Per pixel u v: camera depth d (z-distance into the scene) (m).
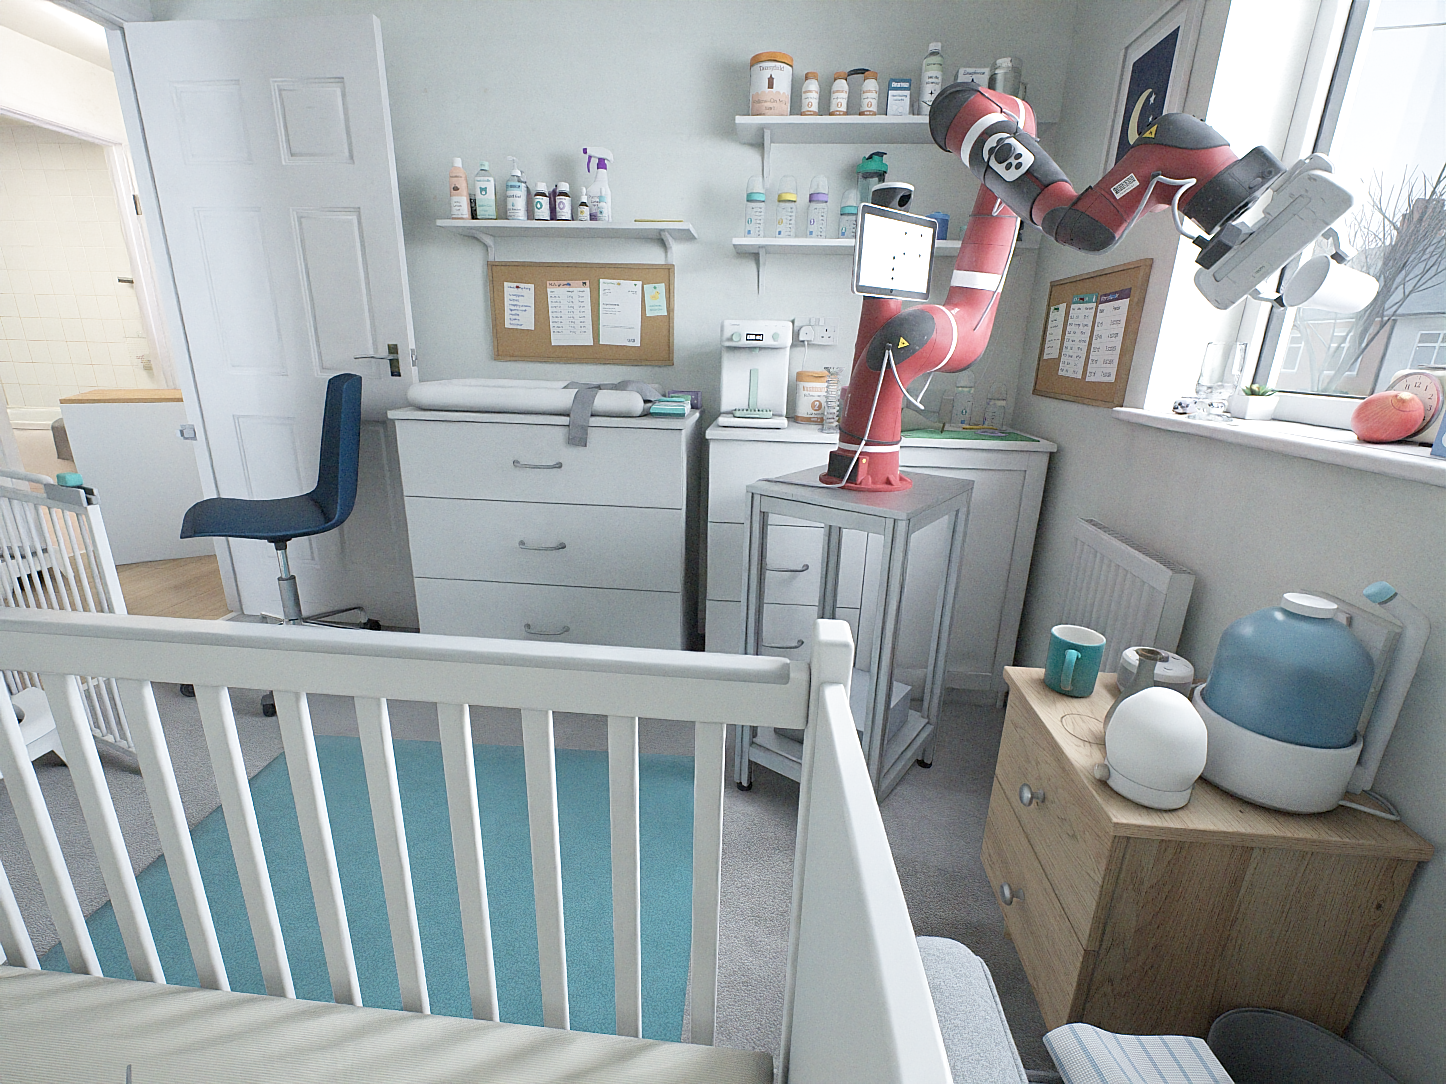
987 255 1.333
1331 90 1.189
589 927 1.241
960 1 1.896
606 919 1.260
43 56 2.969
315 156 2.060
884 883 0.234
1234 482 1.136
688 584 2.157
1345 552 0.910
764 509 1.415
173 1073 0.493
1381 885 0.783
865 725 1.378
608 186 2.126
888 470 1.416
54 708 0.519
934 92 1.826
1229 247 0.852
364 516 2.402
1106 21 1.694
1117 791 0.822
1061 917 0.919
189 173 2.115
